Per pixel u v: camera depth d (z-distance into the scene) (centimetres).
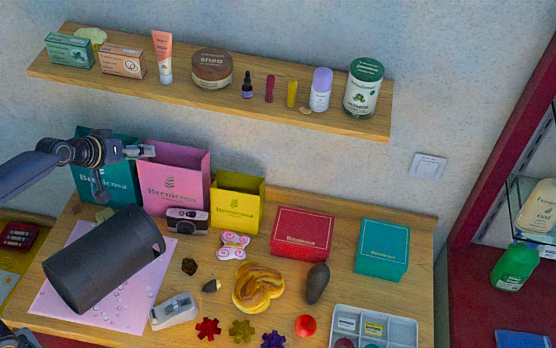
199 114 151.2
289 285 151.0
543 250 127.7
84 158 108.0
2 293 187.0
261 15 125.1
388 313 147.6
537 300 153.7
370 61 115.7
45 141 103.3
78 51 121.2
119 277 138.4
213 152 161.3
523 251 143.6
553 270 160.8
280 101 122.3
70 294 130.0
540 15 113.2
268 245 159.2
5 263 194.7
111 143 112.5
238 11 125.4
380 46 125.1
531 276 158.8
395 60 127.0
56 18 136.8
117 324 140.0
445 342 150.9
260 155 158.5
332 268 155.6
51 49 122.2
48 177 185.7
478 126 136.3
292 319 144.4
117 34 134.2
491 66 123.6
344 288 151.6
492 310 150.6
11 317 139.5
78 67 124.6
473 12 115.2
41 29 140.2
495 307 151.3
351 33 124.1
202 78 120.1
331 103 123.1
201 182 147.2
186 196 152.9
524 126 126.3
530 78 123.4
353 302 149.0
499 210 152.9
